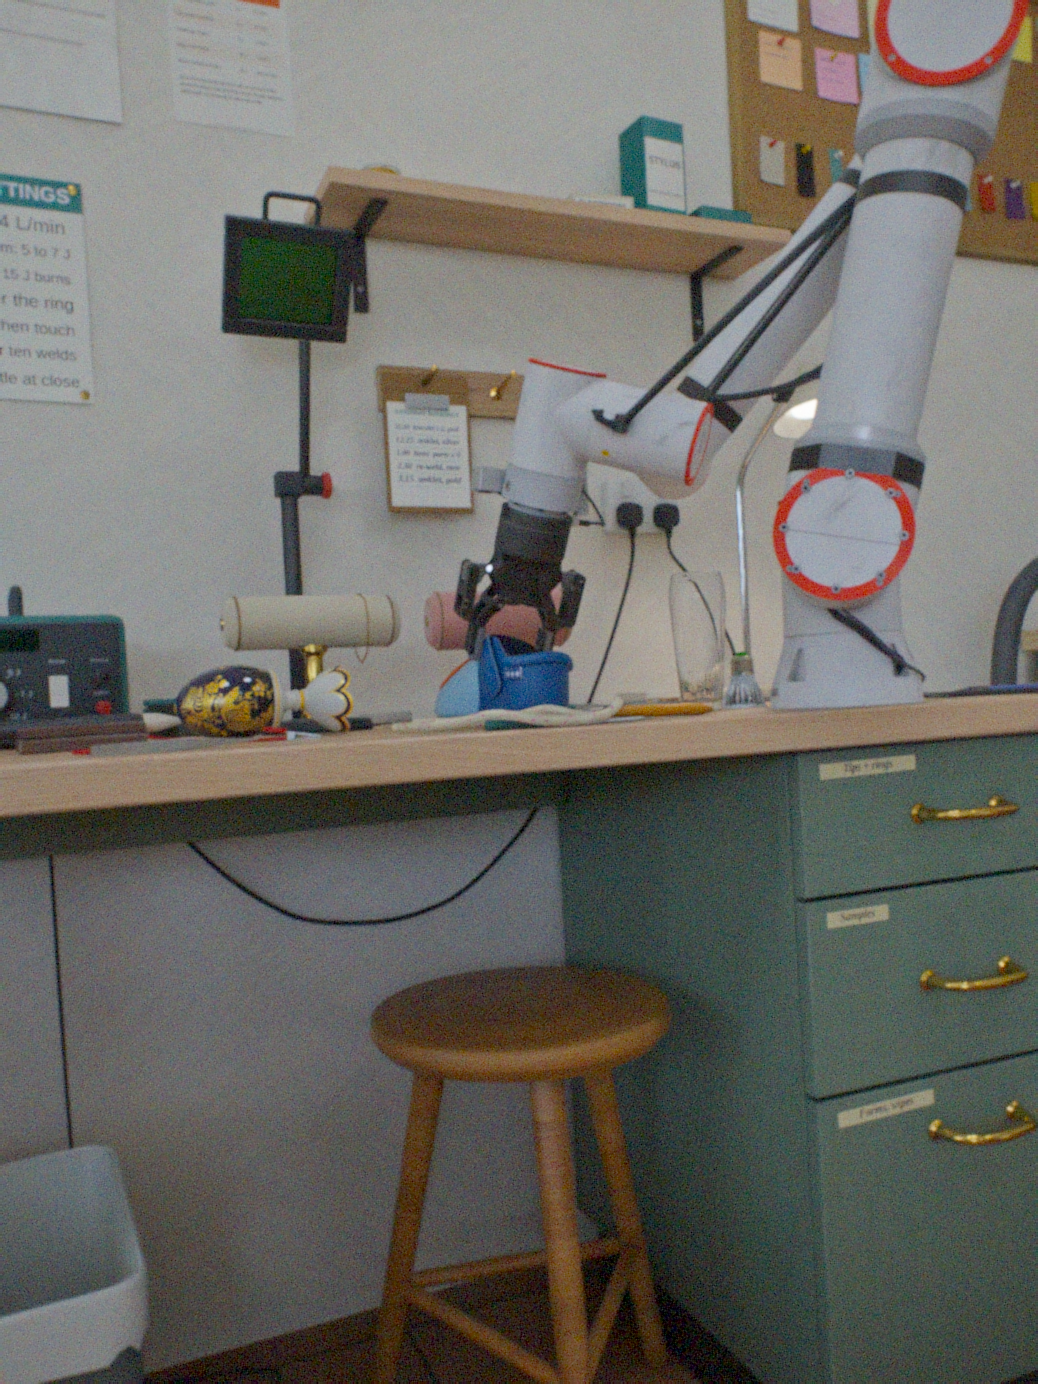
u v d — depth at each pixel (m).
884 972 1.057
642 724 0.928
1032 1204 1.124
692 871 1.199
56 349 1.308
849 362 0.951
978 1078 1.100
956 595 1.851
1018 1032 1.122
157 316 1.356
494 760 0.874
